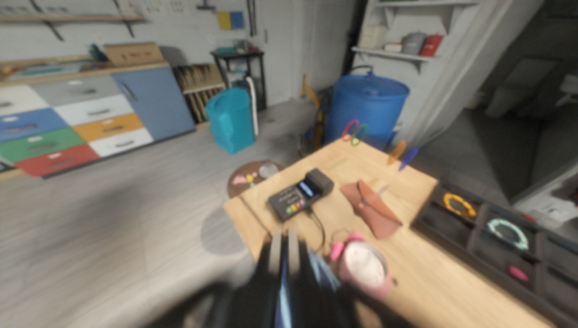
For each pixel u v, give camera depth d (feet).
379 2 4.654
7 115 4.296
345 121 3.865
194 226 4.315
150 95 5.870
